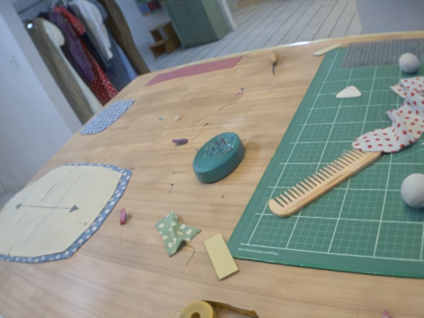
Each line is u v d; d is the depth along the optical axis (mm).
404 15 2027
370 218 387
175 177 602
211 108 760
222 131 663
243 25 4930
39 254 575
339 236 385
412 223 359
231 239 442
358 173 448
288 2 5265
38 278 530
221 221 478
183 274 430
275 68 809
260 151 569
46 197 739
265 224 440
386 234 363
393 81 586
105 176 695
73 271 510
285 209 438
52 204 700
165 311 395
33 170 2851
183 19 4604
